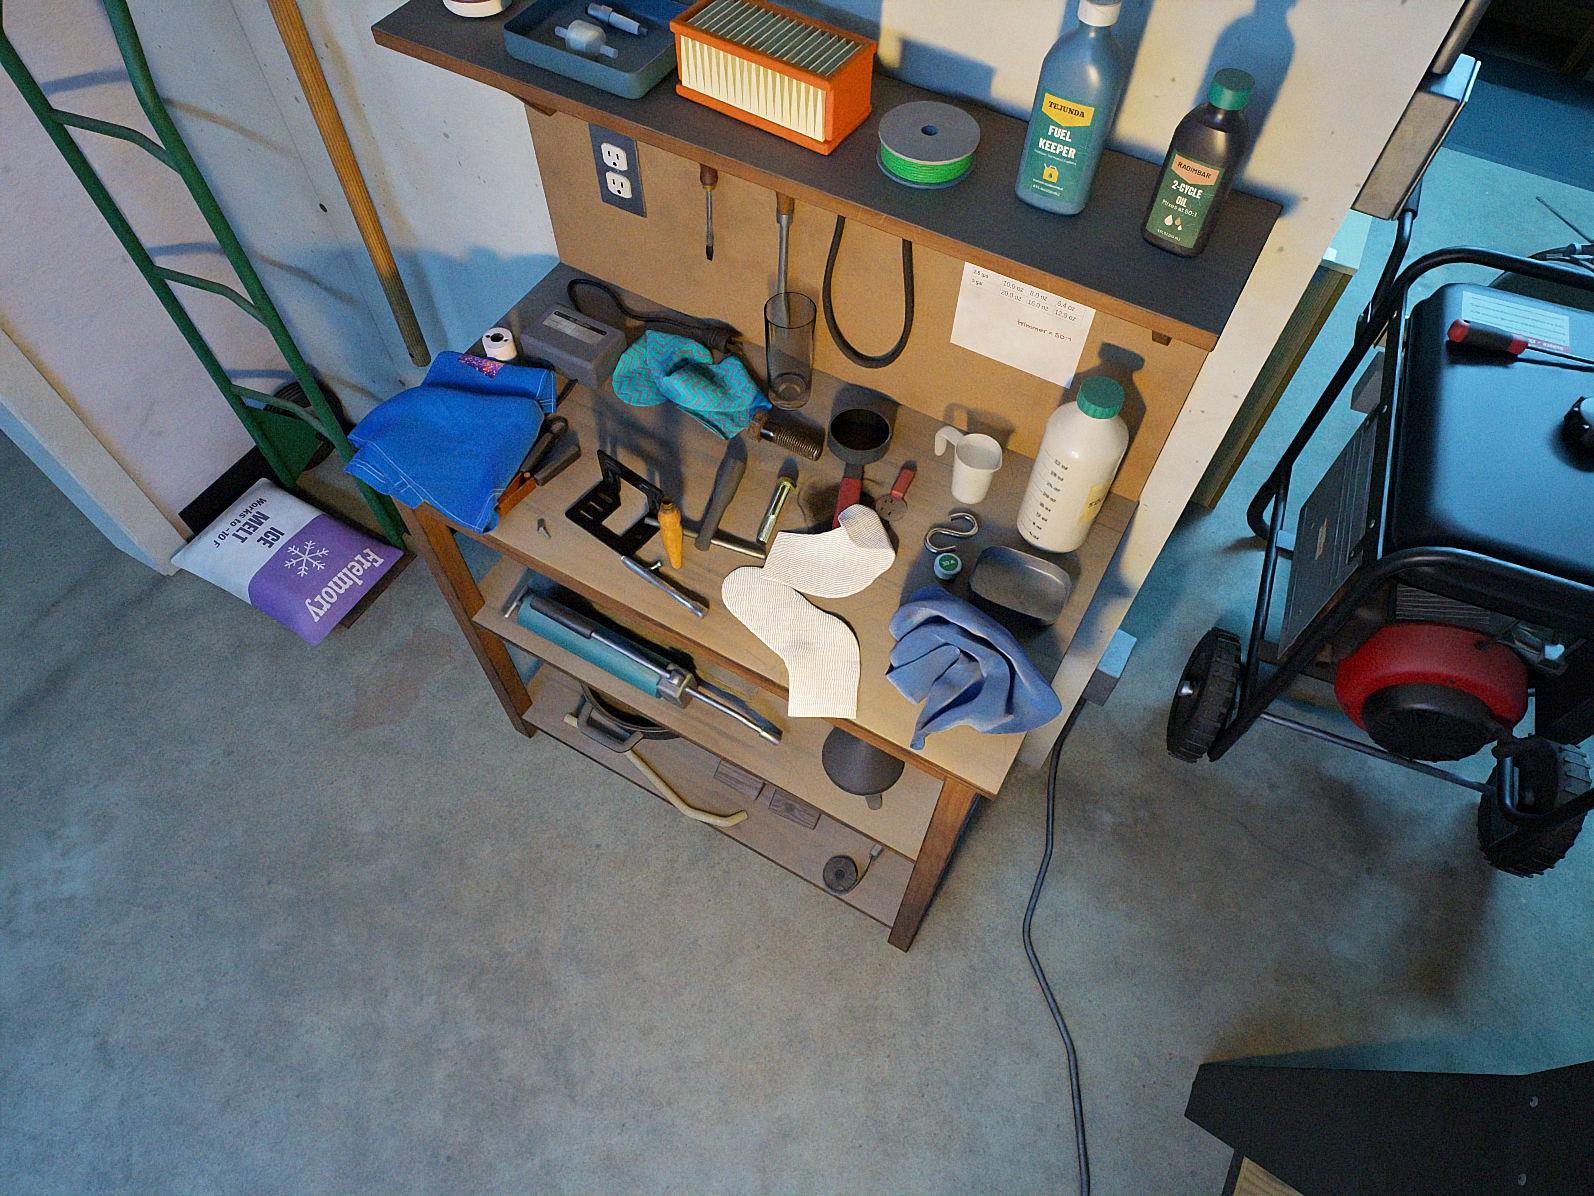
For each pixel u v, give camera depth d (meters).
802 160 0.903
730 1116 1.581
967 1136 1.570
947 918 1.750
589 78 0.950
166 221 1.785
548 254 1.468
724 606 1.144
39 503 2.205
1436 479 1.331
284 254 1.874
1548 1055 1.644
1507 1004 1.685
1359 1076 1.182
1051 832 1.822
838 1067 1.621
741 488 1.236
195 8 1.452
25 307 1.639
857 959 1.711
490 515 1.184
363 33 1.313
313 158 1.588
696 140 0.917
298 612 1.949
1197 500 2.239
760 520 1.210
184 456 2.027
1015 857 1.809
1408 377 1.501
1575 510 1.302
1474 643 1.531
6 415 1.720
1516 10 3.127
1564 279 1.521
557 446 1.268
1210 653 1.773
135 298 1.796
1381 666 1.583
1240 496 2.258
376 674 1.990
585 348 1.294
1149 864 1.805
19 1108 1.574
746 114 0.922
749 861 1.799
